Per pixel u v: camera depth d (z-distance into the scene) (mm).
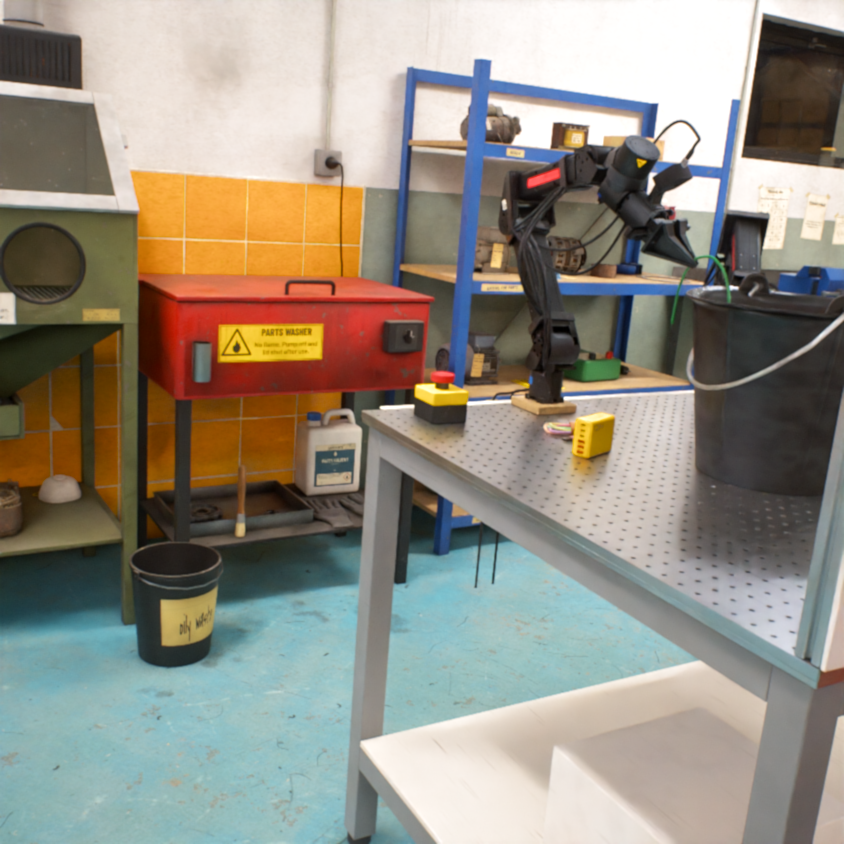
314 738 2184
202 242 3089
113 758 2054
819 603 863
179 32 2902
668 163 3392
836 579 839
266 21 3027
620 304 4047
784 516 1281
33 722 2160
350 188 3306
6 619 2620
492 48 3461
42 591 2803
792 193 4451
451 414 1625
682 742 1537
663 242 1509
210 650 2540
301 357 2662
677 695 2029
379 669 1757
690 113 4015
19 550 2458
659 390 3650
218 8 2943
